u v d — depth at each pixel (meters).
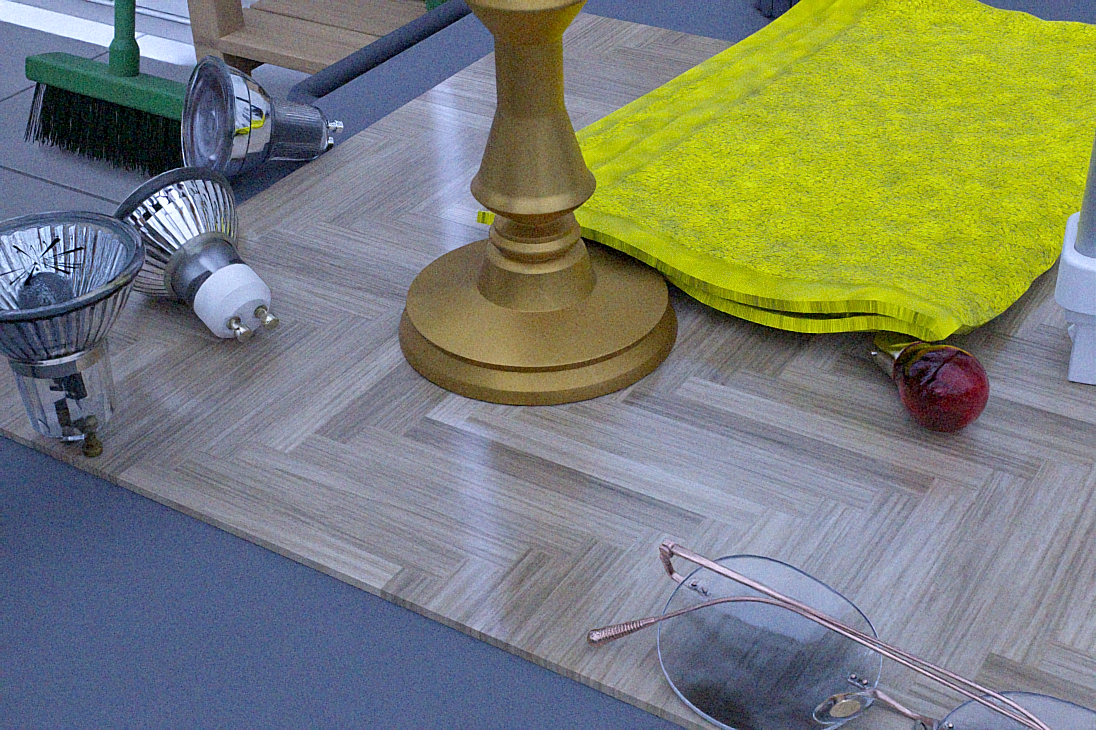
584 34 0.705
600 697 0.364
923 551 0.400
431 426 0.452
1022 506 0.414
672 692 0.360
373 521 0.416
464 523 0.414
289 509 0.421
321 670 0.374
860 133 0.572
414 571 0.399
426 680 0.370
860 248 0.500
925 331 0.449
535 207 0.452
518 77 0.439
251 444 0.447
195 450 0.445
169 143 1.748
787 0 0.707
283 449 0.444
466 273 0.494
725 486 0.425
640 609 0.384
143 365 0.483
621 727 0.356
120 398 0.469
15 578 0.405
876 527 0.408
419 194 0.576
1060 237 0.514
